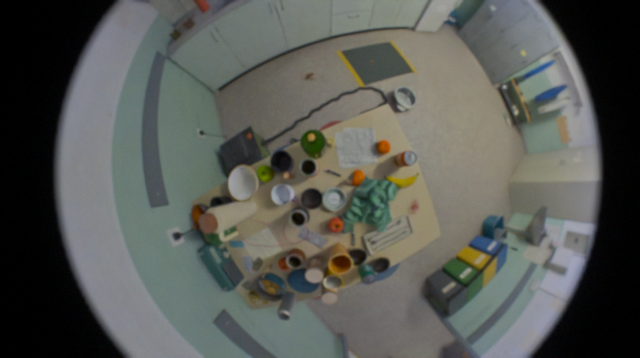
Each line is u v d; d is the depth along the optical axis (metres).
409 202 0.649
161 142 0.542
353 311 1.338
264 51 1.183
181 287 0.346
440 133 1.411
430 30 1.404
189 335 0.204
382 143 0.613
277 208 0.648
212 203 0.574
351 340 1.312
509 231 1.118
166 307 0.210
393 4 0.940
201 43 0.688
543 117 0.707
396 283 1.352
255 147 1.100
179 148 0.694
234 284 0.523
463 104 1.429
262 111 1.415
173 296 0.278
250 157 1.097
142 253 0.246
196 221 0.571
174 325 0.181
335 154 0.656
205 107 1.120
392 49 1.444
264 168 0.589
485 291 0.773
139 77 0.323
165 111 0.593
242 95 1.422
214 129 1.202
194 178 0.770
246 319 0.554
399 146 0.658
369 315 1.334
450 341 1.266
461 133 1.413
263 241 0.642
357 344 1.307
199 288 0.435
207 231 0.349
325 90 1.423
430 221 0.646
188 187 0.691
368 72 1.428
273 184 0.651
